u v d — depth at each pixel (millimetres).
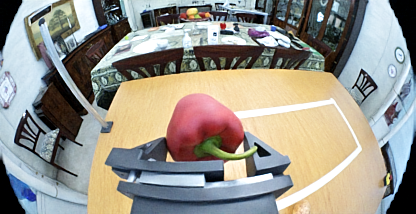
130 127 477
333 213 177
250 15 1980
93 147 1118
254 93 607
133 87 652
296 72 766
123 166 66
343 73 1508
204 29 1406
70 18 1017
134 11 3947
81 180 807
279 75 725
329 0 953
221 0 4279
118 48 1156
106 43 2022
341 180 259
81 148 1078
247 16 1986
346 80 1459
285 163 81
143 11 3799
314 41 1341
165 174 65
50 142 604
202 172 64
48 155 509
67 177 759
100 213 223
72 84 265
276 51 769
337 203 199
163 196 51
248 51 740
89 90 1579
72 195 363
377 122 465
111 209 247
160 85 654
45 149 524
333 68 1476
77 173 846
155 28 1561
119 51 1081
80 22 1355
